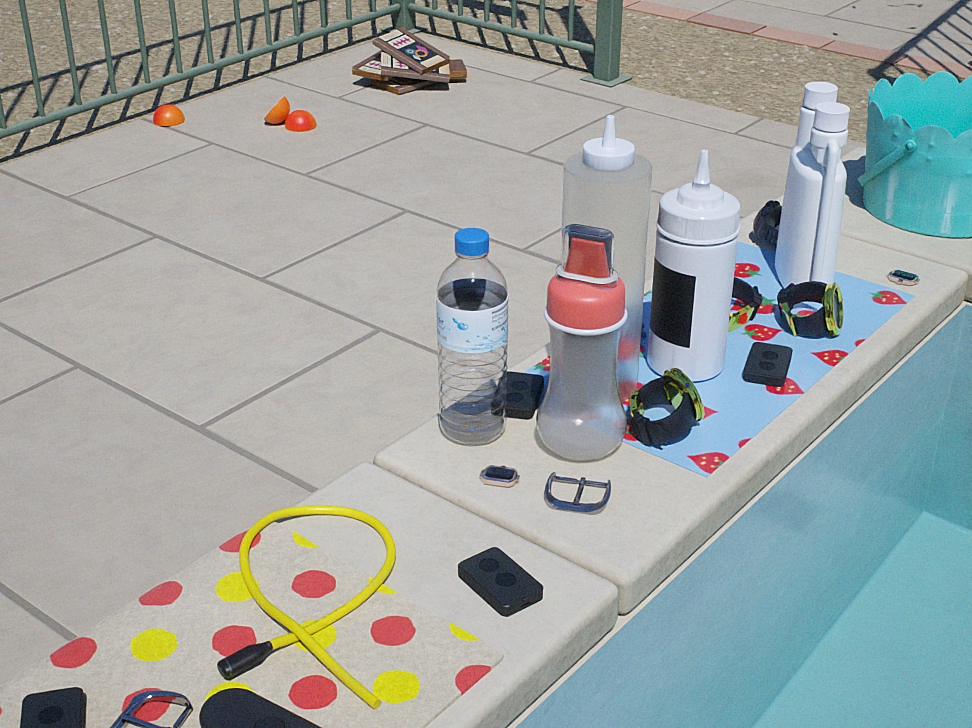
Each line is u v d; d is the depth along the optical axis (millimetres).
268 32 3450
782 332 1226
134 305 2386
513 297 2411
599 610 903
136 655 850
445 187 2851
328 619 873
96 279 2476
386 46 3400
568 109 3278
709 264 1088
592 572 943
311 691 824
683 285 1100
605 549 952
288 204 2774
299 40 3536
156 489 1900
